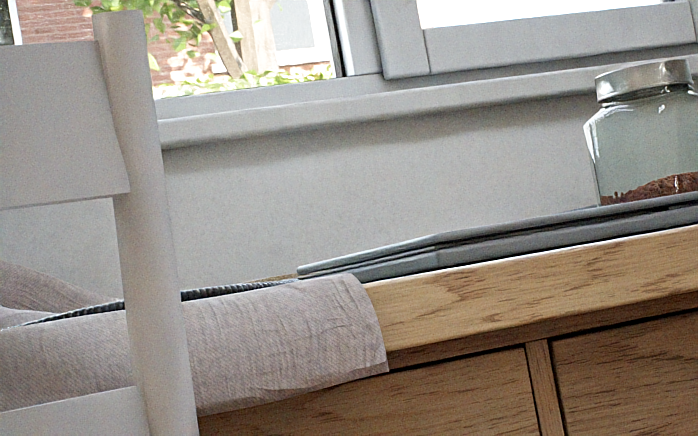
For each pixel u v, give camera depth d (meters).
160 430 0.755
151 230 0.752
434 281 0.891
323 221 1.844
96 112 0.745
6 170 0.715
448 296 0.893
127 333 0.808
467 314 0.897
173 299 0.758
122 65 0.746
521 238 1.001
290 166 1.835
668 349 0.993
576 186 1.986
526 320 0.912
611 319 0.981
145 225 0.750
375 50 2.047
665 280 0.953
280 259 1.817
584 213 1.026
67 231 1.722
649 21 2.196
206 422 0.868
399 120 1.898
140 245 0.751
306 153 1.845
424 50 2.051
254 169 1.817
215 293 0.867
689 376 0.997
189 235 1.777
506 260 0.912
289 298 0.848
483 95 1.908
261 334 0.828
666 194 1.356
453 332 0.892
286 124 1.801
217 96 1.953
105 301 1.218
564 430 0.962
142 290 0.752
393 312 0.879
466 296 0.898
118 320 0.814
